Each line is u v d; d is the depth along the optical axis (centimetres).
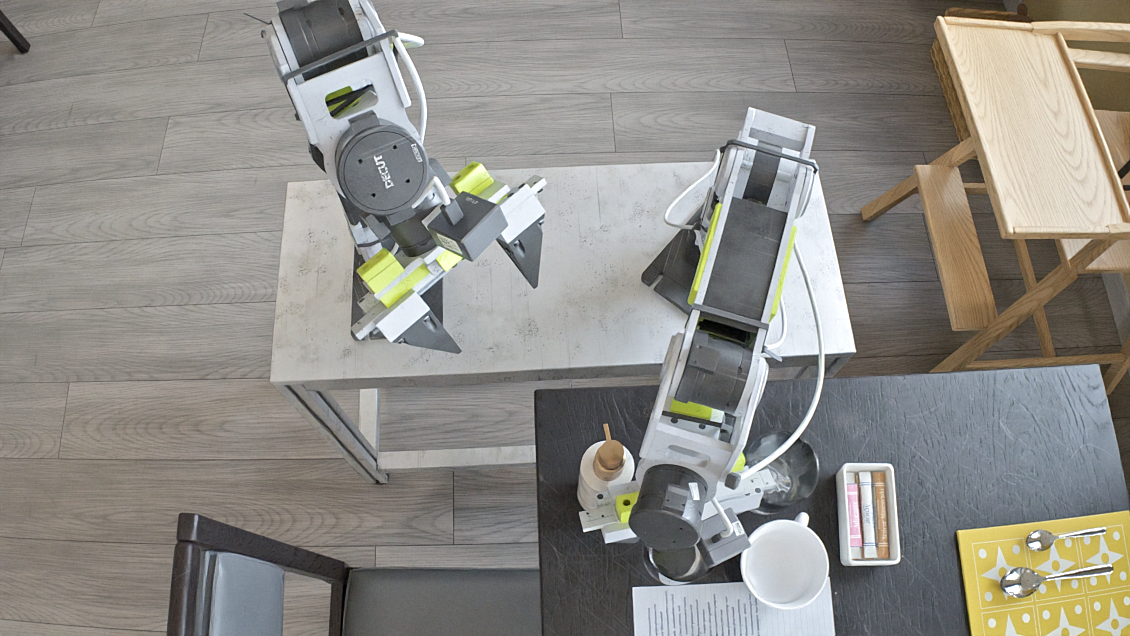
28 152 207.5
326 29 56.7
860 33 223.5
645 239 118.8
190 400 180.5
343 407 180.4
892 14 226.9
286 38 56.1
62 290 191.1
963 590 93.8
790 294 115.6
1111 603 92.0
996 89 124.5
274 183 202.6
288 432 178.0
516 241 69.4
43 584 163.3
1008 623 91.5
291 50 56.3
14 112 213.2
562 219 119.9
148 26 224.4
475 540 169.6
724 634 92.2
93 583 164.0
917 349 186.4
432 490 173.5
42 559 165.5
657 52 219.1
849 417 102.4
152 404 180.0
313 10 56.8
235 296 190.6
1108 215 115.7
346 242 118.4
